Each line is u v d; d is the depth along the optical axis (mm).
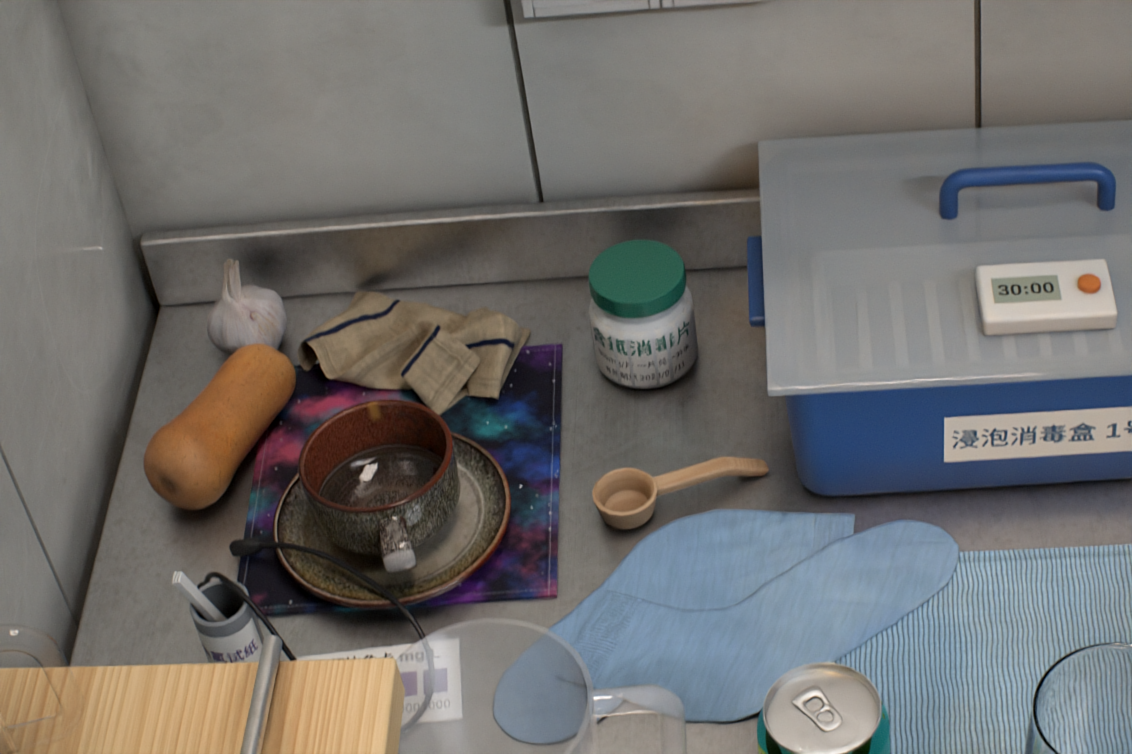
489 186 1450
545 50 1369
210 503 1344
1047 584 1230
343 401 1414
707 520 1300
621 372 1384
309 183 1453
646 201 1437
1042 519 1271
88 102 1408
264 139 1427
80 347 1371
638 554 1287
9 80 1260
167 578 1320
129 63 1385
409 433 1322
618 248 1380
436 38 1365
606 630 1244
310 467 1293
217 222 1480
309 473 1290
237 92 1400
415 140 1425
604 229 1449
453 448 1278
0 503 1214
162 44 1374
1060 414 1237
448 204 1463
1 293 1234
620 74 1381
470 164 1437
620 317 1357
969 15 1336
